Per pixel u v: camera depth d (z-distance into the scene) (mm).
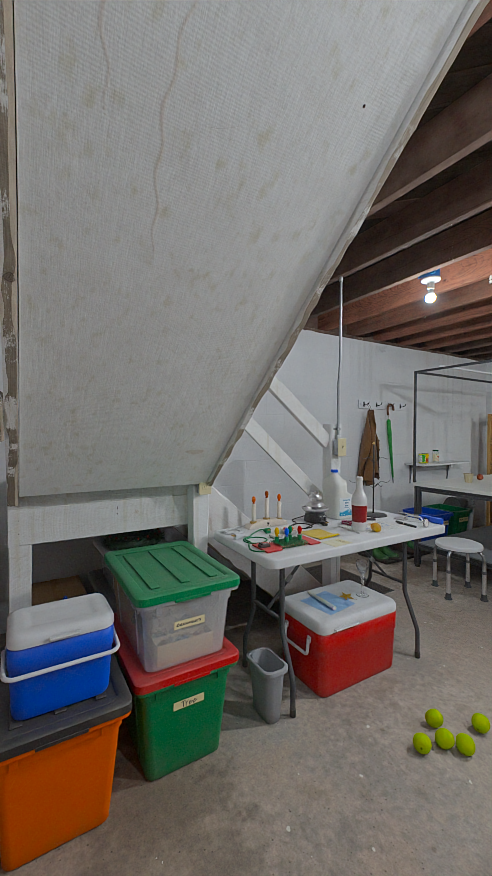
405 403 4406
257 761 1490
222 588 1461
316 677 1849
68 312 1037
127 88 744
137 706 1431
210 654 1501
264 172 939
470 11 830
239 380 1471
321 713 1741
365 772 1447
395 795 1360
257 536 1928
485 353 5217
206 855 1169
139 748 1462
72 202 852
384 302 3159
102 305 1054
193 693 1450
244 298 1194
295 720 1698
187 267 1054
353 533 1994
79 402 1286
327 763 1484
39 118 734
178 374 1341
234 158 894
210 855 1169
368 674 1982
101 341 1138
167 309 1132
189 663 1445
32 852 1153
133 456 1604
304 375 3635
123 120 777
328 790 1375
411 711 1760
